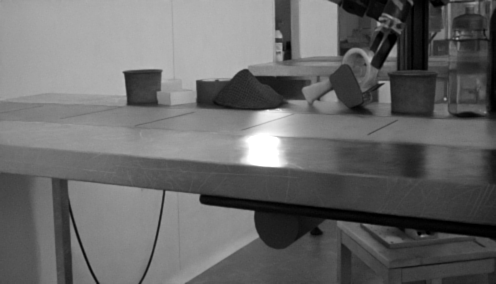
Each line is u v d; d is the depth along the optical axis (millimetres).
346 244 1891
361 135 1236
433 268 1634
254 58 3623
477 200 852
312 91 1720
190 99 1852
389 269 1609
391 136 1215
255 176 1002
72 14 2385
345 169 952
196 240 3175
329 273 3094
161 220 2917
